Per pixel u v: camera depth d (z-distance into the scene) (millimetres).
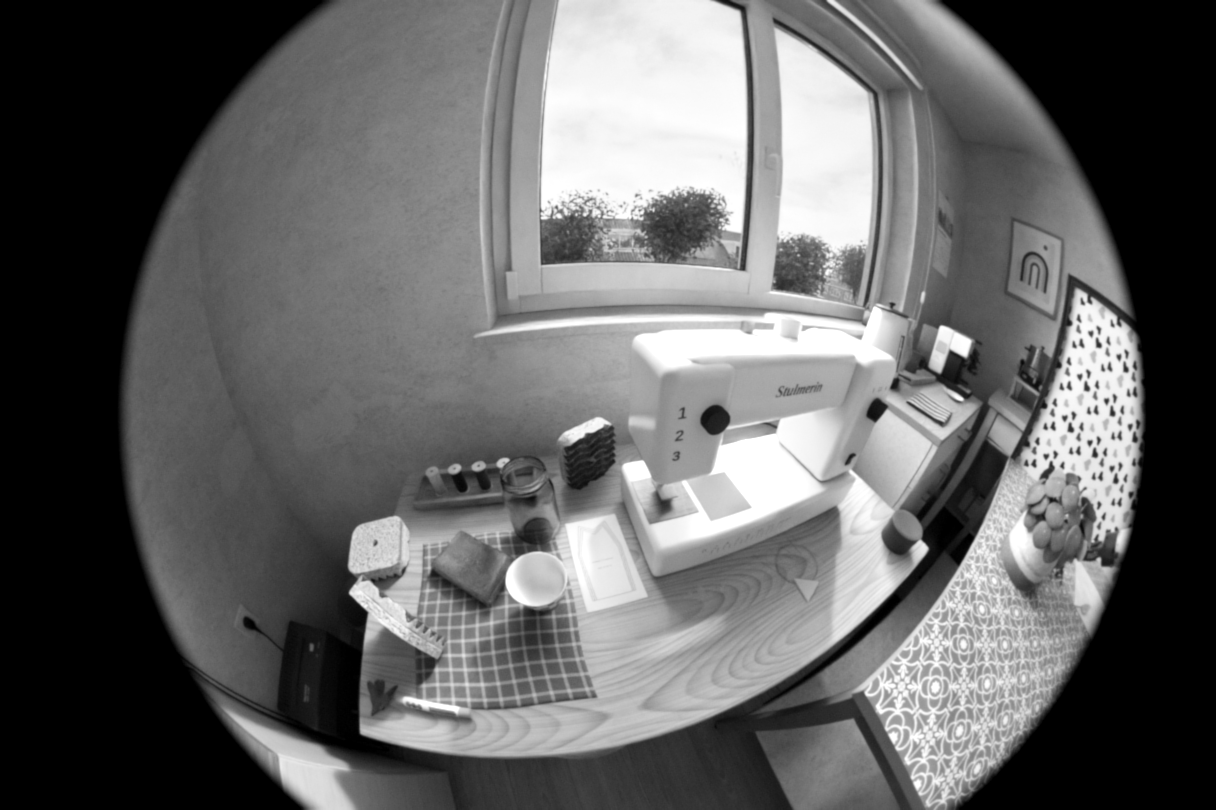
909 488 520
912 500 610
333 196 256
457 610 282
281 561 389
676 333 298
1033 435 353
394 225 351
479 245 434
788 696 462
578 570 360
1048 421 277
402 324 452
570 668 242
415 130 263
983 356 872
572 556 380
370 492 600
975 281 804
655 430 270
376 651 193
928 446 463
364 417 506
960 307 971
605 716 196
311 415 442
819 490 390
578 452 455
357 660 394
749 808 237
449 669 210
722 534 337
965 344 607
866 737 120
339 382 445
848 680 448
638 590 338
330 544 632
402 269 401
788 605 303
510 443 664
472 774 309
